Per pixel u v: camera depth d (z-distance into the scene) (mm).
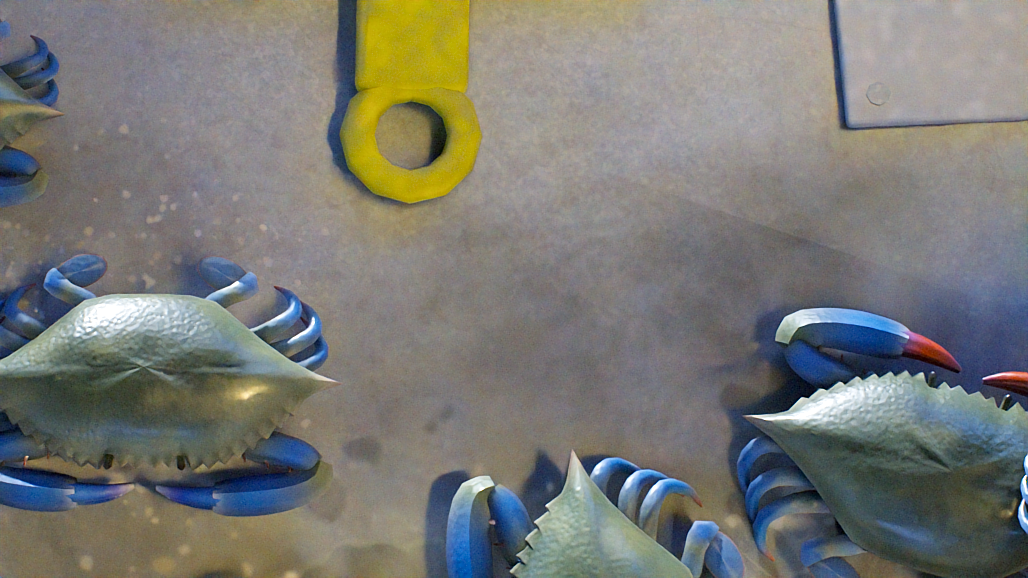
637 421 1009
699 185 1031
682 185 1030
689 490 1000
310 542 994
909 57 1040
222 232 1018
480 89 1035
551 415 1008
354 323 1013
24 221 1016
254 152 1026
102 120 1026
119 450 973
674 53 1042
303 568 991
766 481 994
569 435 1007
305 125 1029
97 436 970
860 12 1043
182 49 1034
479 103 1034
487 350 1013
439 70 1020
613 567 963
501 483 1002
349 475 1000
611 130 1034
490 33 1041
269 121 1029
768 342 1018
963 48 1042
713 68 1041
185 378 970
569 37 1042
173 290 1013
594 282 1020
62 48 1032
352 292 1015
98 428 969
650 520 989
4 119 1004
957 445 977
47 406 971
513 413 1008
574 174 1030
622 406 1010
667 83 1039
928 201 1033
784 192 1032
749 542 1001
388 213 1023
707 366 1015
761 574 998
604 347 1015
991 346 1022
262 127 1028
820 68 1043
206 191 1022
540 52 1040
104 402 968
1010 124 1042
